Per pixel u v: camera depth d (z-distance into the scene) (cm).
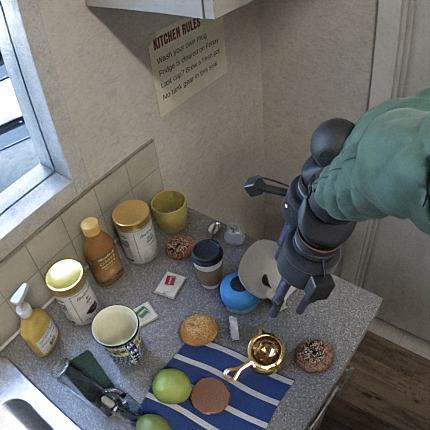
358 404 161.3
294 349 84.5
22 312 79.4
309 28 115.4
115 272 98.6
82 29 76.9
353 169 34.2
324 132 56.6
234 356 84.6
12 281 85.8
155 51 95.3
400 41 101.0
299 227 58.0
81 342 89.3
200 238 107.6
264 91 140.7
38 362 86.2
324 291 59.5
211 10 59.9
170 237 108.7
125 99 94.4
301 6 112.2
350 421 156.7
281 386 79.1
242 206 161.4
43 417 77.1
